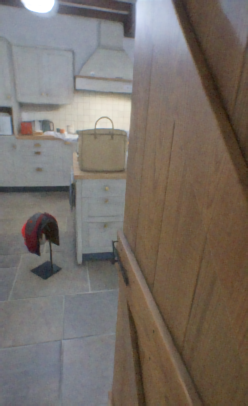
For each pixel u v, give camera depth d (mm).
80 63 3972
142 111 578
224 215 264
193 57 317
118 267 810
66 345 1581
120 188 2147
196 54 321
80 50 3903
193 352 379
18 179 3887
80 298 1962
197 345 366
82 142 1999
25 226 2061
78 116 4265
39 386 1348
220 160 268
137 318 608
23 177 3891
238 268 245
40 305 1870
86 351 1551
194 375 378
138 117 609
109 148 2049
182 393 376
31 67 3591
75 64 3963
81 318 1783
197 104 309
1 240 2665
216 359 320
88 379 1397
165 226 469
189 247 381
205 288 340
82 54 3929
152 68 505
